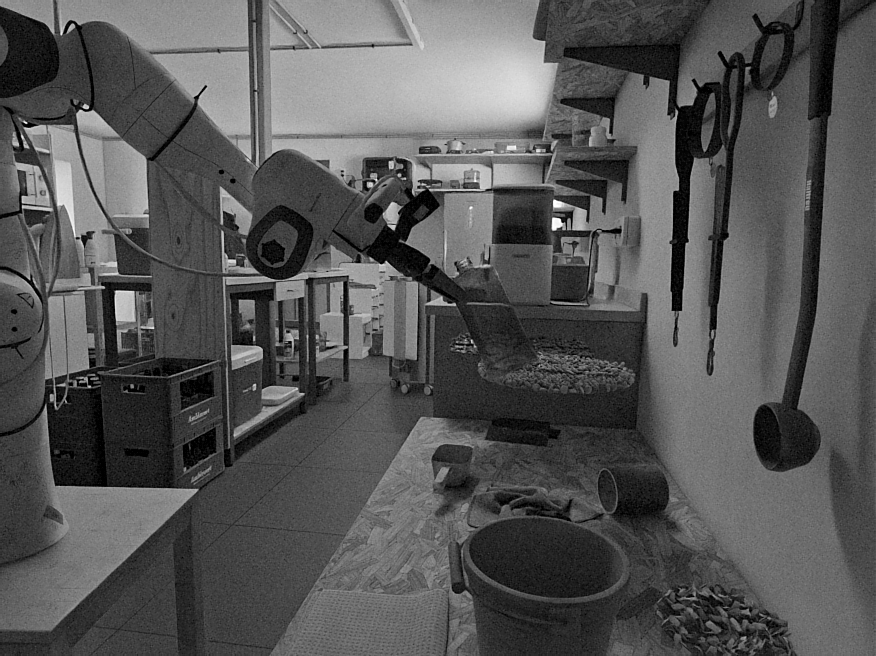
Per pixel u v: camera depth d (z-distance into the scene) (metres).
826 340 0.616
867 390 0.541
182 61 4.624
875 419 0.527
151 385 2.157
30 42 0.646
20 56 0.641
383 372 4.933
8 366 0.713
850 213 0.581
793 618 0.663
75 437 2.237
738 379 0.855
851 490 0.560
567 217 3.730
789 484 0.685
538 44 4.106
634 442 1.393
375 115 6.243
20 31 0.639
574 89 2.058
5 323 0.671
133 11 3.687
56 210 0.716
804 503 0.649
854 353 0.564
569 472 1.186
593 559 0.629
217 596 1.647
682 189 1.024
